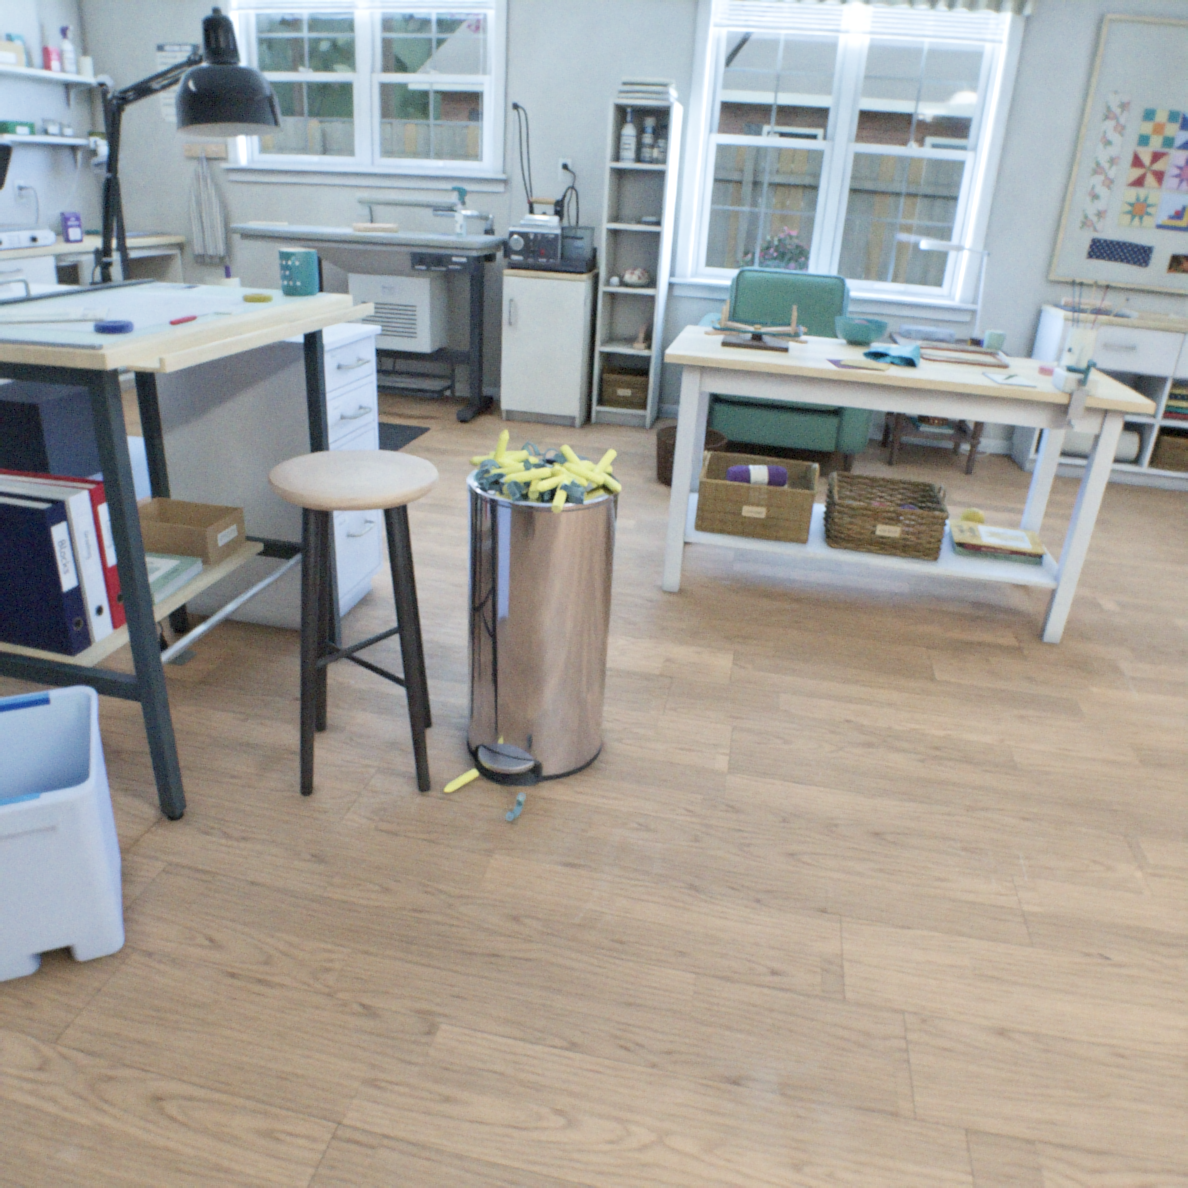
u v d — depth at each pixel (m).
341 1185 1.083
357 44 4.649
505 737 1.851
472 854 1.663
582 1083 1.239
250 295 1.793
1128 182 4.067
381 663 2.297
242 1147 1.118
